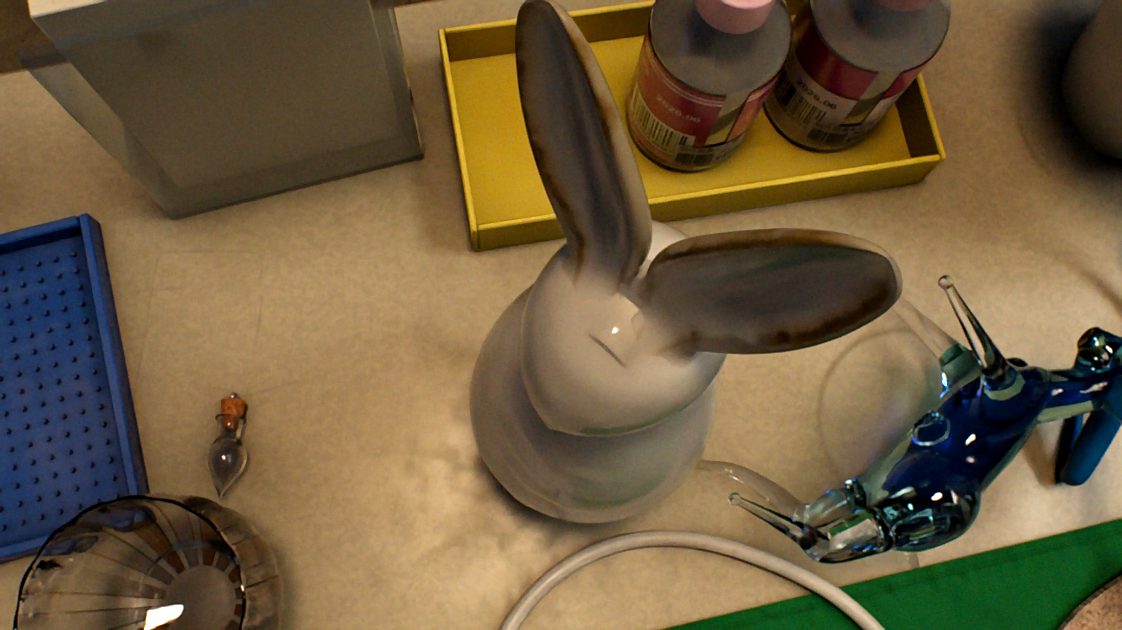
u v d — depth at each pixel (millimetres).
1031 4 499
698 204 441
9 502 407
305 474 420
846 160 467
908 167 444
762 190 438
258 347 433
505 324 305
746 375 441
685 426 282
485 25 446
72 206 445
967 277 458
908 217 465
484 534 417
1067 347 452
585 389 218
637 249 190
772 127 470
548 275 227
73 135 454
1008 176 473
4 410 417
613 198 190
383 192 454
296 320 437
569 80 169
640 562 417
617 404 219
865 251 141
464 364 435
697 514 424
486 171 456
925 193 468
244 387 428
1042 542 427
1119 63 429
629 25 467
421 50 474
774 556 415
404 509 418
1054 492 434
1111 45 432
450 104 435
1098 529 429
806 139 457
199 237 444
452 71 469
